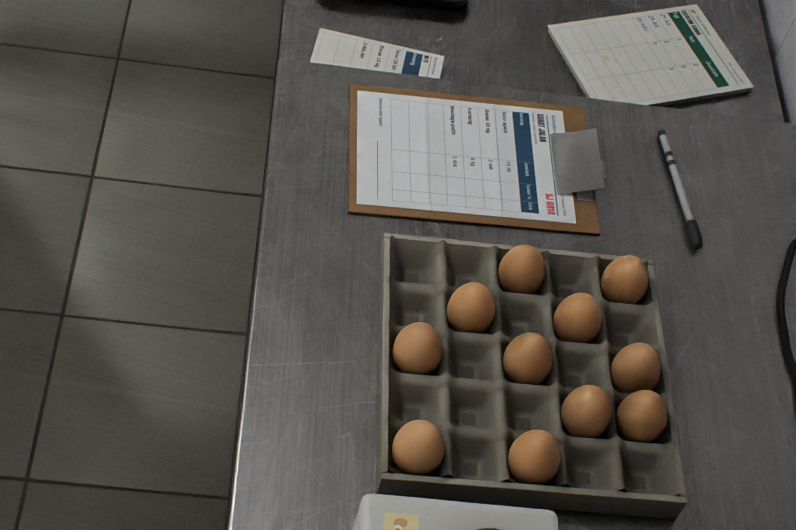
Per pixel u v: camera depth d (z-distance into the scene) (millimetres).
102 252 2242
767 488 1139
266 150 2439
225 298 2223
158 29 2586
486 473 1098
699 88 1575
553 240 1273
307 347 1155
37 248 2227
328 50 1529
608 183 1329
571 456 1115
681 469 1103
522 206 1288
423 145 1317
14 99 2420
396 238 1207
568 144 1341
